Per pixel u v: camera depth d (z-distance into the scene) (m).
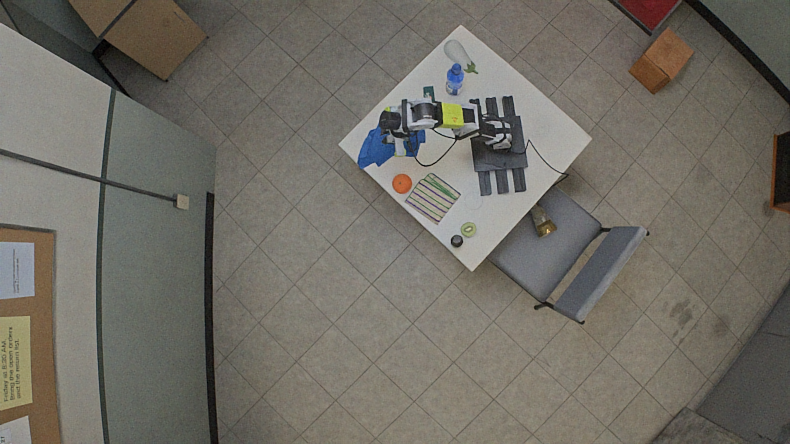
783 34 2.114
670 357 2.349
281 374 2.467
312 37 2.674
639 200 2.457
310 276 2.518
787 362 1.825
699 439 1.949
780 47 2.200
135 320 1.784
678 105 2.502
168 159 2.095
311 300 2.503
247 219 2.574
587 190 2.481
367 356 2.453
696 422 2.071
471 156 1.788
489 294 2.453
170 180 2.116
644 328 2.378
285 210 2.566
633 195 2.462
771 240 2.378
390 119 1.320
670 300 2.385
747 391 1.946
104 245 1.605
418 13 2.652
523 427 2.361
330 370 2.456
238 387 2.472
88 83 1.484
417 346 2.444
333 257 2.522
